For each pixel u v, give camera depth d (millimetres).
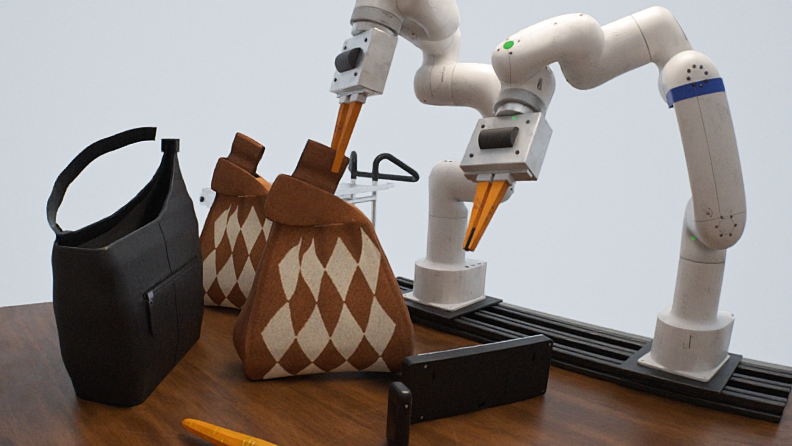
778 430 604
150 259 761
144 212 955
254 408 736
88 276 643
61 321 663
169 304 804
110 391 680
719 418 672
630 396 779
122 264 672
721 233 669
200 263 960
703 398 719
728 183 657
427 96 1049
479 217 775
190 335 910
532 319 1080
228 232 1129
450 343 1024
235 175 1128
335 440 668
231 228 1128
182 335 858
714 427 649
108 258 649
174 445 612
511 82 828
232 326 1052
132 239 721
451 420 731
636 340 939
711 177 665
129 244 709
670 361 774
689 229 780
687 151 686
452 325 1077
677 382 737
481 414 748
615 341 951
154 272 767
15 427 569
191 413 700
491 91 989
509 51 811
